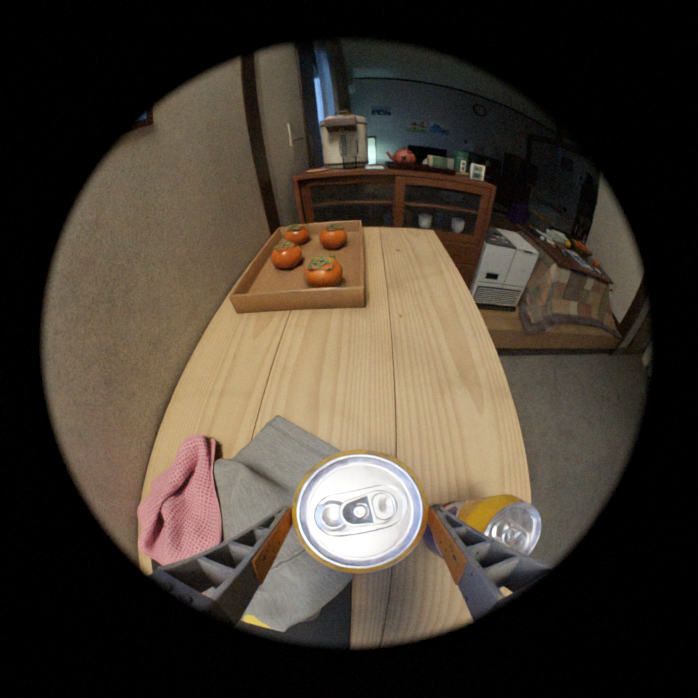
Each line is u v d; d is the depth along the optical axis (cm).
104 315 16.8
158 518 15.7
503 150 246.1
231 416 27.6
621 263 76.2
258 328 38.6
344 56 100.4
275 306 40.2
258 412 28.1
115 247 16.7
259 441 24.8
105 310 16.9
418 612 9.6
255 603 9.6
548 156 205.8
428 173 65.6
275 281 46.9
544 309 109.1
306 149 93.2
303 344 35.4
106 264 15.8
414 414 26.5
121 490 14.5
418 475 21.5
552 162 211.9
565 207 233.5
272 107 46.7
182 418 27.2
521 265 91.3
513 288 103.3
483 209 72.4
